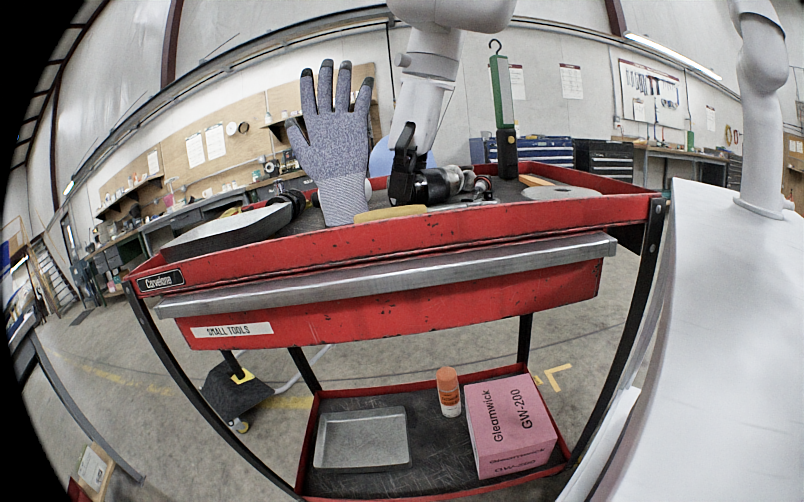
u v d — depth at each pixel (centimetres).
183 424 80.0
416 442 75.0
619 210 28.5
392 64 233.0
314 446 72.4
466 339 140.7
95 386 71.4
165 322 168.2
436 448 72.5
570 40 235.1
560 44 237.2
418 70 29.4
